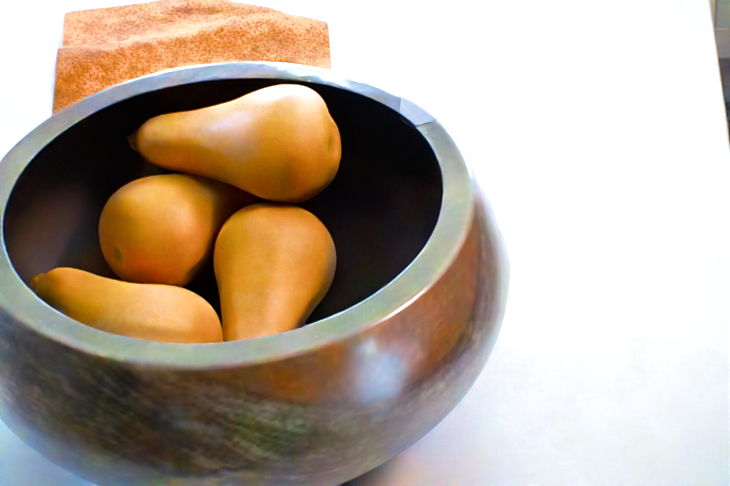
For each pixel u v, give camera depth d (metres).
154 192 1.064
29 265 1.083
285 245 1.047
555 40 1.343
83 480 1.027
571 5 1.379
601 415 1.046
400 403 0.930
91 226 1.118
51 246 1.099
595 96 1.287
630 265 1.145
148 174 1.136
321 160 1.051
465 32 1.357
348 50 1.346
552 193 1.205
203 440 0.906
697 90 1.286
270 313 1.035
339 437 0.919
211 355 0.902
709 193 1.197
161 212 1.057
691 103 1.275
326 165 1.057
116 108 1.084
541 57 1.327
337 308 1.092
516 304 1.123
